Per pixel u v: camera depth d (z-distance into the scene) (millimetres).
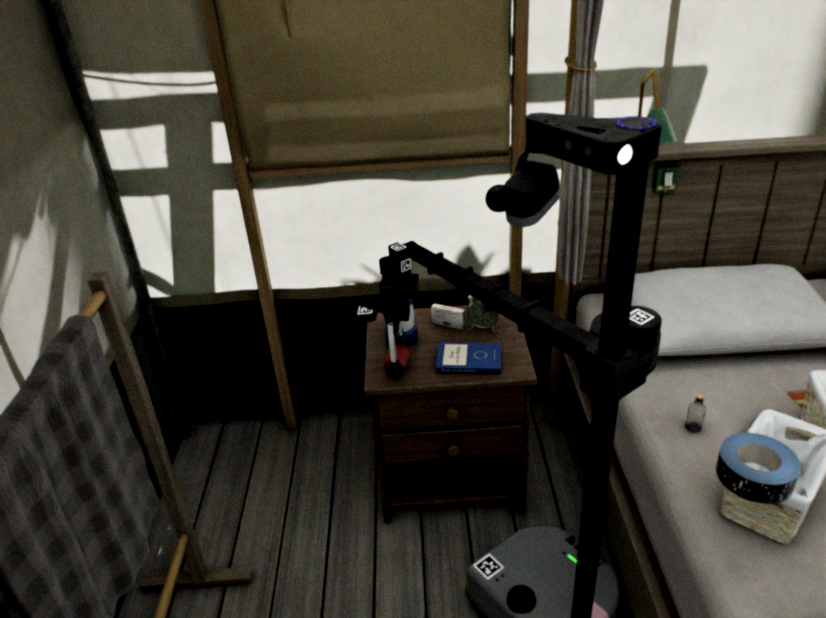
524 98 2013
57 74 1923
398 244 1773
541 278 2398
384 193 2214
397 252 1743
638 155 1049
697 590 1398
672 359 1968
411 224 2268
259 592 2043
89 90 2000
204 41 1942
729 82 2079
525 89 1999
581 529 1563
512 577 1860
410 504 2193
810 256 2285
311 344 2501
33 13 1798
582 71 1821
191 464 2500
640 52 2019
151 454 1781
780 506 1404
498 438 2040
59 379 1297
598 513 1511
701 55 2028
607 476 1465
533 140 1130
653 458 1666
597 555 1599
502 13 1873
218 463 2498
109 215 2161
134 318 2300
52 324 1778
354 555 2137
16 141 1670
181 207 2201
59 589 1230
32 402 1200
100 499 1398
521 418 2003
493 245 2324
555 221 2287
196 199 2192
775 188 2150
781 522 1406
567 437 2528
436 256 1726
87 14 1897
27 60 1746
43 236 1768
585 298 2269
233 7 1809
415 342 2094
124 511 1495
